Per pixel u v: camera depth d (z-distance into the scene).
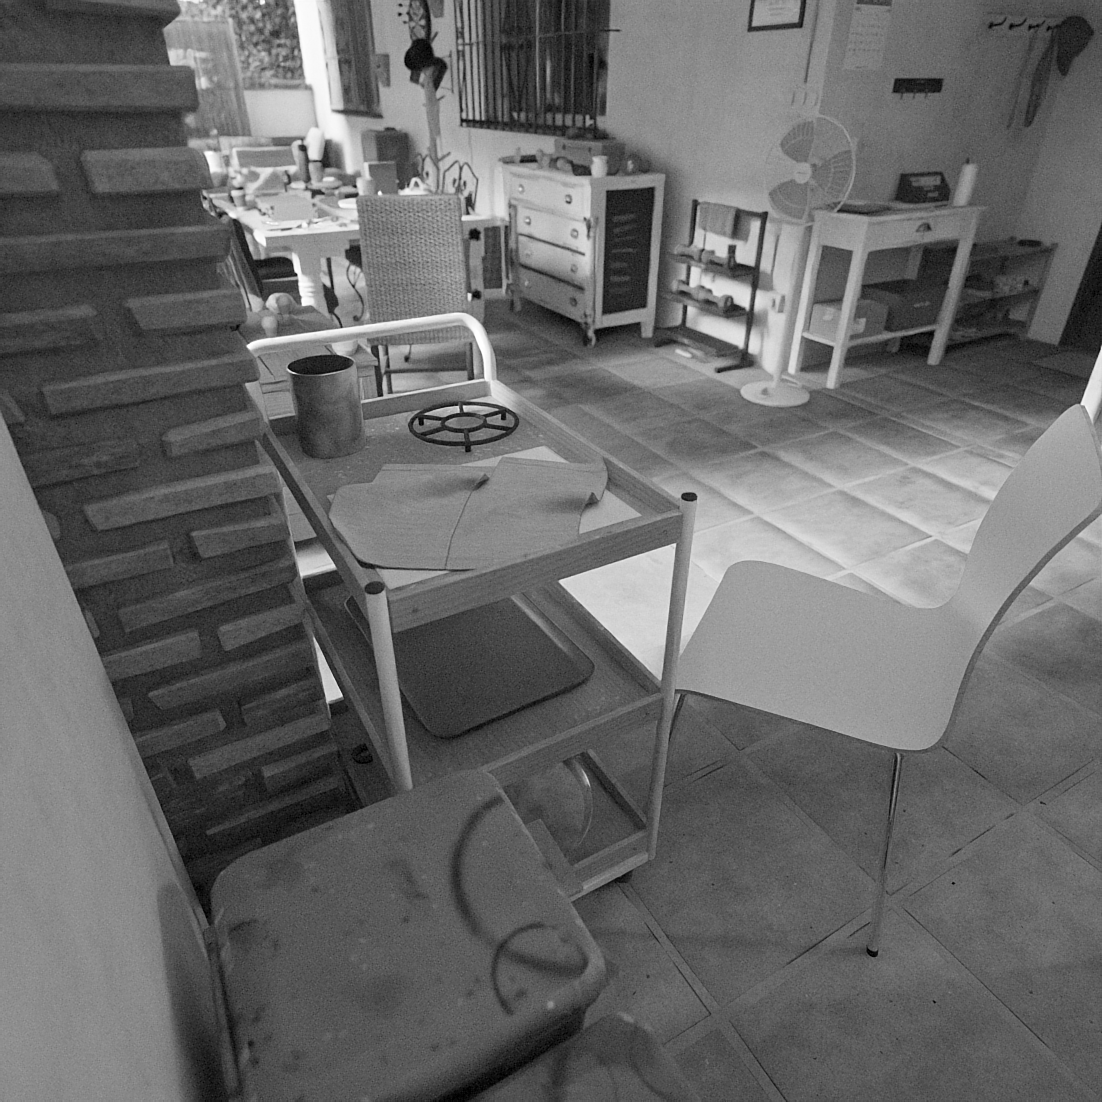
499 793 0.854
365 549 0.939
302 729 1.089
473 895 0.739
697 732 1.772
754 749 1.728
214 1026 0.908
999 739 1.751
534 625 1.329
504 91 5.954
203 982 0.925
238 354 0.812
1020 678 1.932
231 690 1.014
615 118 4.599
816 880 1.441
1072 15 3.864
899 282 4.053
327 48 8.843
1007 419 3.433
